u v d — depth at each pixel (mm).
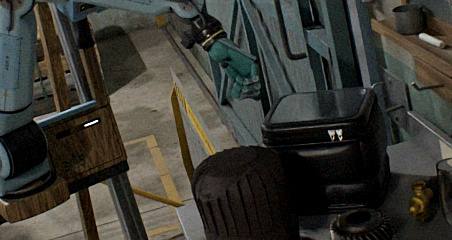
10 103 2203
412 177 2121
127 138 5358
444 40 1916
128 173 4870
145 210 4403
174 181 4643
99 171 2514
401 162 2206
